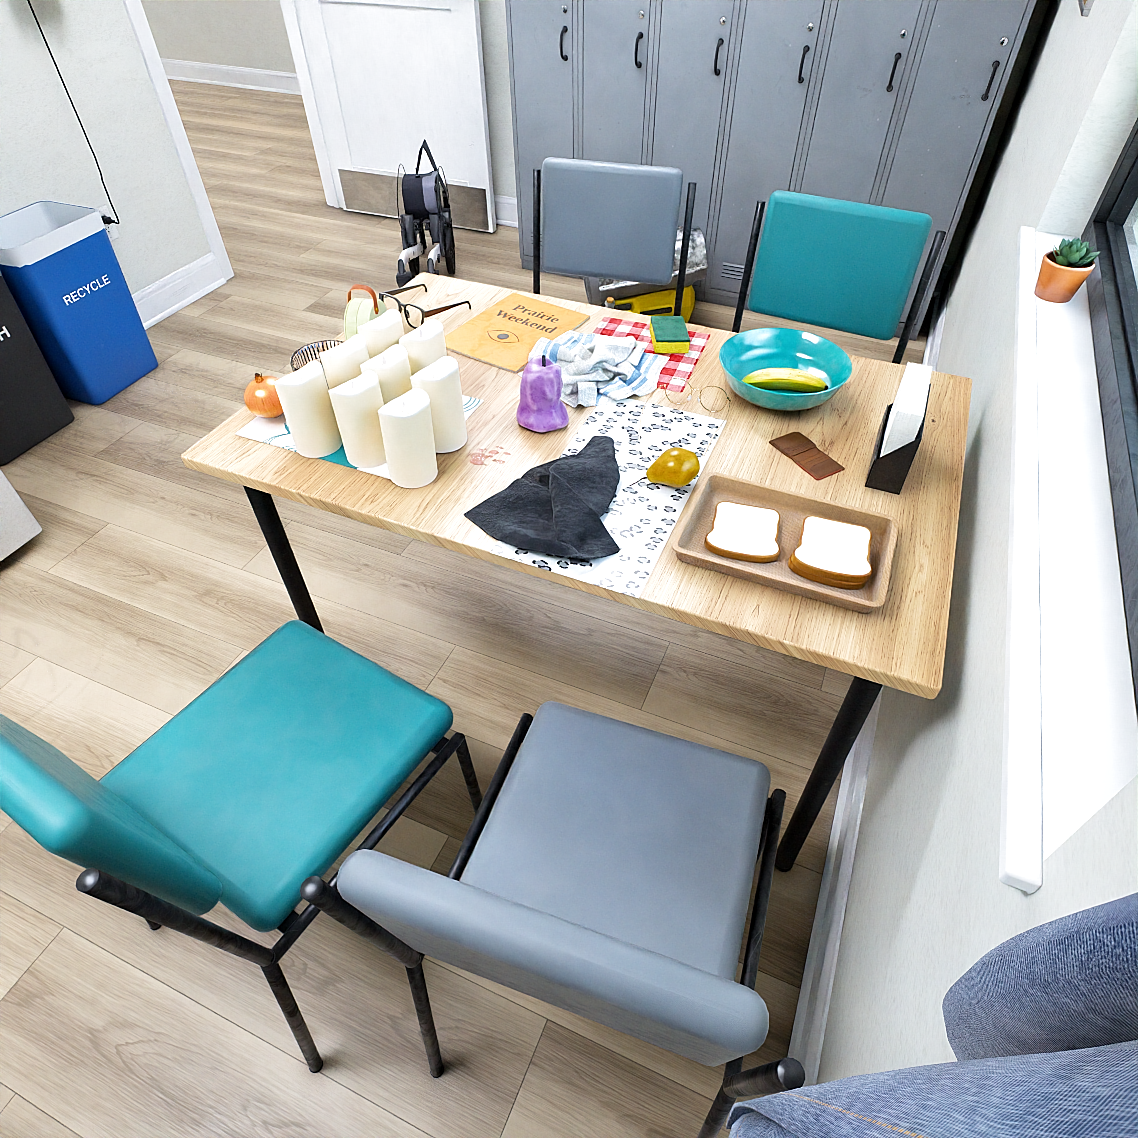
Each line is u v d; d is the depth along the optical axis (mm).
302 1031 1159
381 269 3519
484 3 3252
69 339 2530
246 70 5794
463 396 1396
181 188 3117
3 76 2418
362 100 3588
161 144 2981
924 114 2504
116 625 1975
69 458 2491
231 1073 1270
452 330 1581
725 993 584
